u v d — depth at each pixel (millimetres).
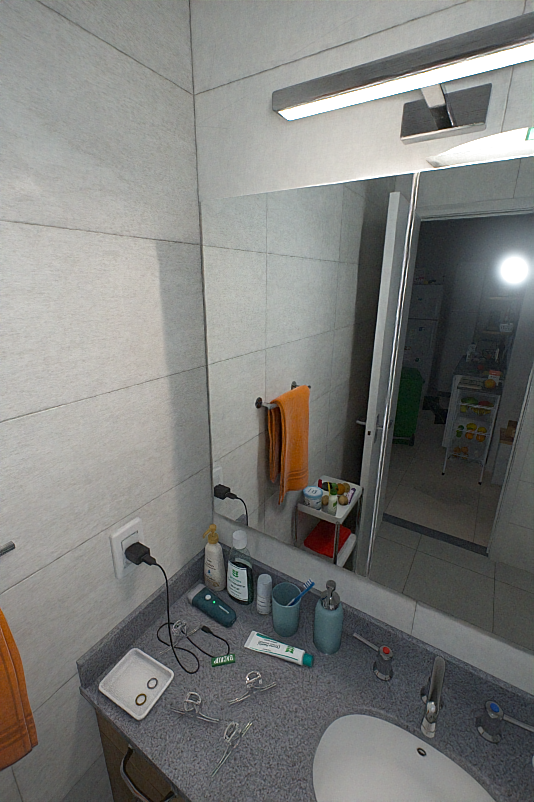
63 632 739
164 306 812
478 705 768
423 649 811
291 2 633
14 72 513
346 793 752
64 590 724
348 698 778
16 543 628
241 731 686
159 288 792
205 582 1058
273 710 755
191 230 841
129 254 715
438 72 407
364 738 791
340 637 865
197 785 643
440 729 727
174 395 887
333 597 844
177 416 908
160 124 724
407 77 420
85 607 774
